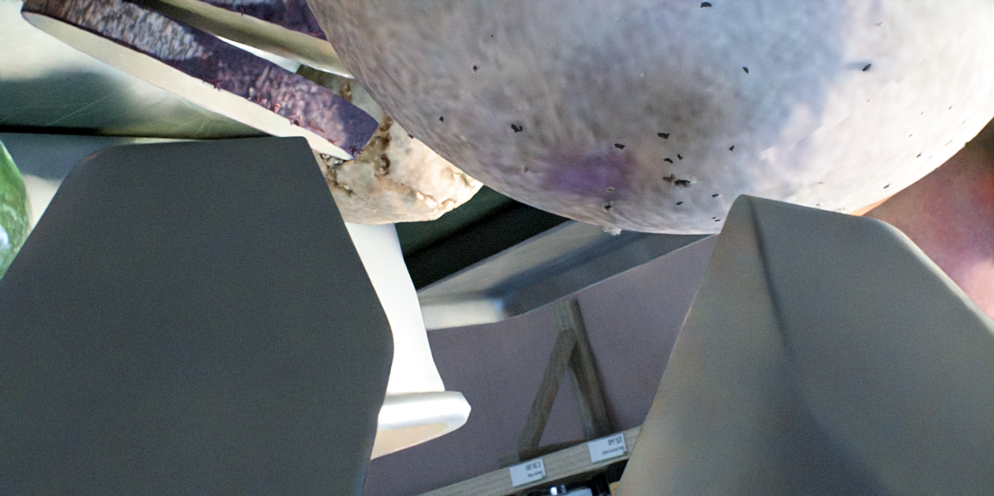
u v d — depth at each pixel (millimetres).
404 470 2184
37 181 311
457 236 524
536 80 140
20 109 309
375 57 149
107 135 339
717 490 118
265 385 94
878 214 453
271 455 89
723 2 132
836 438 101
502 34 138
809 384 105
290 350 97
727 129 139
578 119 141
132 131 341
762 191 147
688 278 1920
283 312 100
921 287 118
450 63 143
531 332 2056
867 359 108
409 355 375
